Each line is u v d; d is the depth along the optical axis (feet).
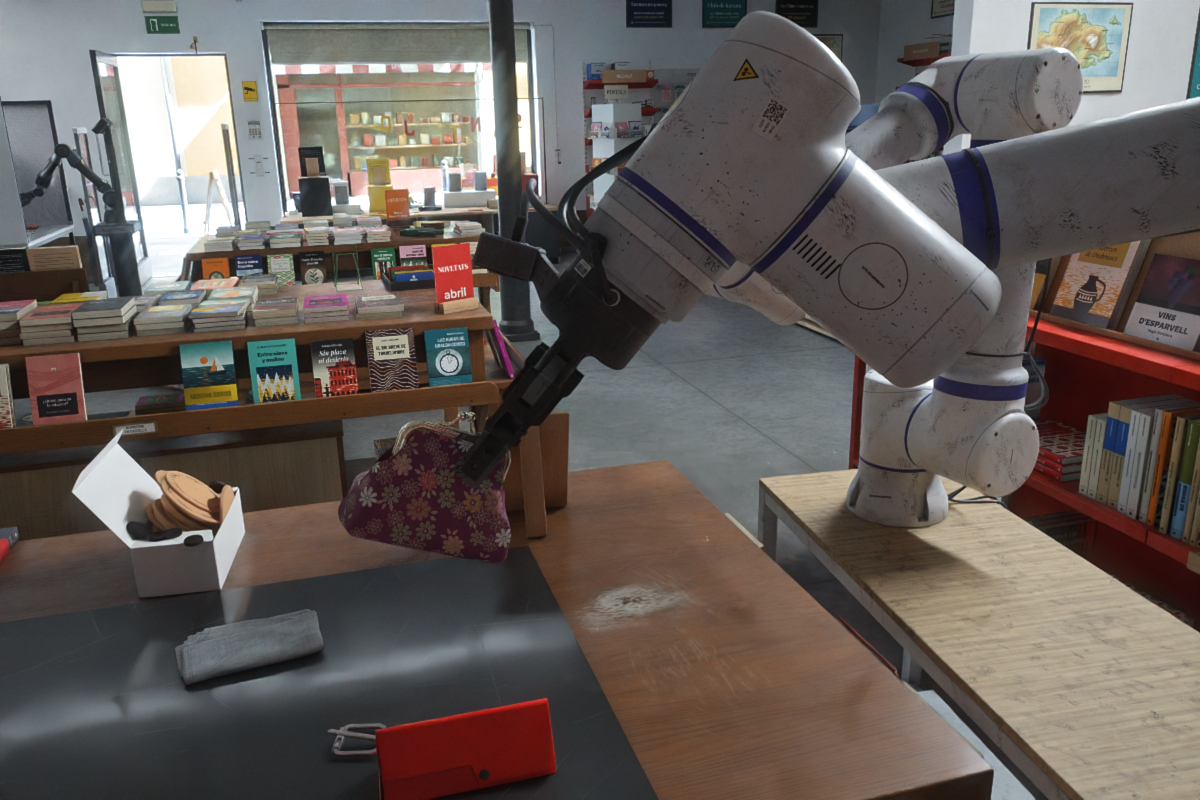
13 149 24.915
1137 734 4.029
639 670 3.627
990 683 4.411
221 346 9.484
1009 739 4.120
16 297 11.244
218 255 16.108
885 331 2.012
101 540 4.892
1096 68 16.263
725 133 1.938
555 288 2.112
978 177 2.350
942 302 1.968
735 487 12.988
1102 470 7.432
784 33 1.915
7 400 8.951
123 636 3.942
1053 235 2.350
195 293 11.001
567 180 35.091
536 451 4.793
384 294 10.902
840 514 6.297
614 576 4.372
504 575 4.386
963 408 5.438
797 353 20.096
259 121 31.583
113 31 29.797
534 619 3.994
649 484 5.451
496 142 20.797
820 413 16.072
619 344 2.078
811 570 10.587
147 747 3.232
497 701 3.438
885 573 5.481
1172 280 7.153
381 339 9.881
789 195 1.950
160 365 9.539
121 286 24.362
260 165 32.001
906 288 1.966
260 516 5.142
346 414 9.652
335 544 4.777
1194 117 2.260
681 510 5.082
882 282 1.968
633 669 3.634
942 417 5.554
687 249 1.988
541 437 4.877
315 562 4.586
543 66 33.739
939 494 6.137
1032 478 8.097
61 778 3.088
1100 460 7.441
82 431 8.992
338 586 4.321
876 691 3.459
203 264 15.967
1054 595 5.188
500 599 4.168
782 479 6.921
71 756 3.195
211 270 16.002
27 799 2.995
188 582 4.293
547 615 4.024
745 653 3.723
